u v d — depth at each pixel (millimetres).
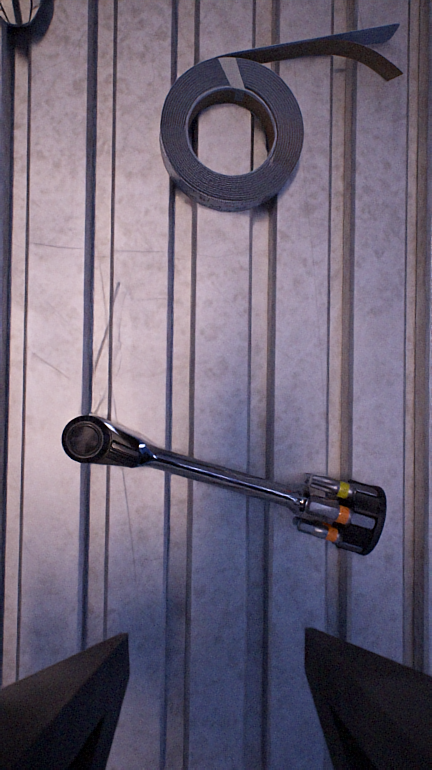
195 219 249
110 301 246
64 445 225
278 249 252
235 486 234
